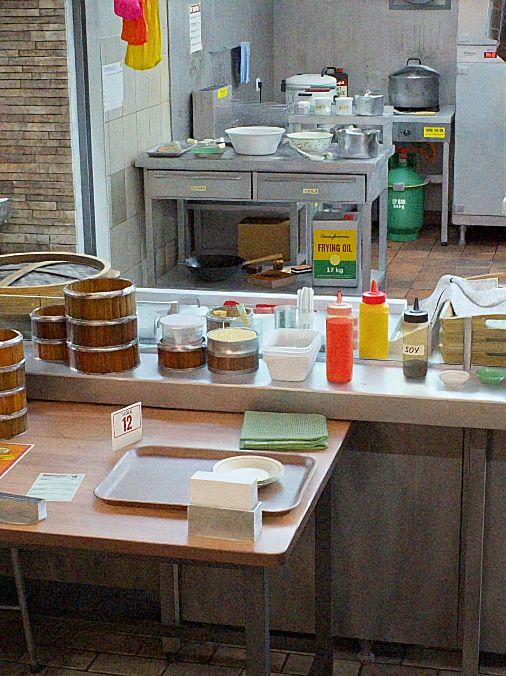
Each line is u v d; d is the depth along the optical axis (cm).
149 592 401.6
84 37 532.8
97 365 329.1
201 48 762.5
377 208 941.7
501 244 875.8
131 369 333.0
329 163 633.2
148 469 289.1
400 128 856.5
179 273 703.2
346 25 919.0
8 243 550.1
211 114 742.7
